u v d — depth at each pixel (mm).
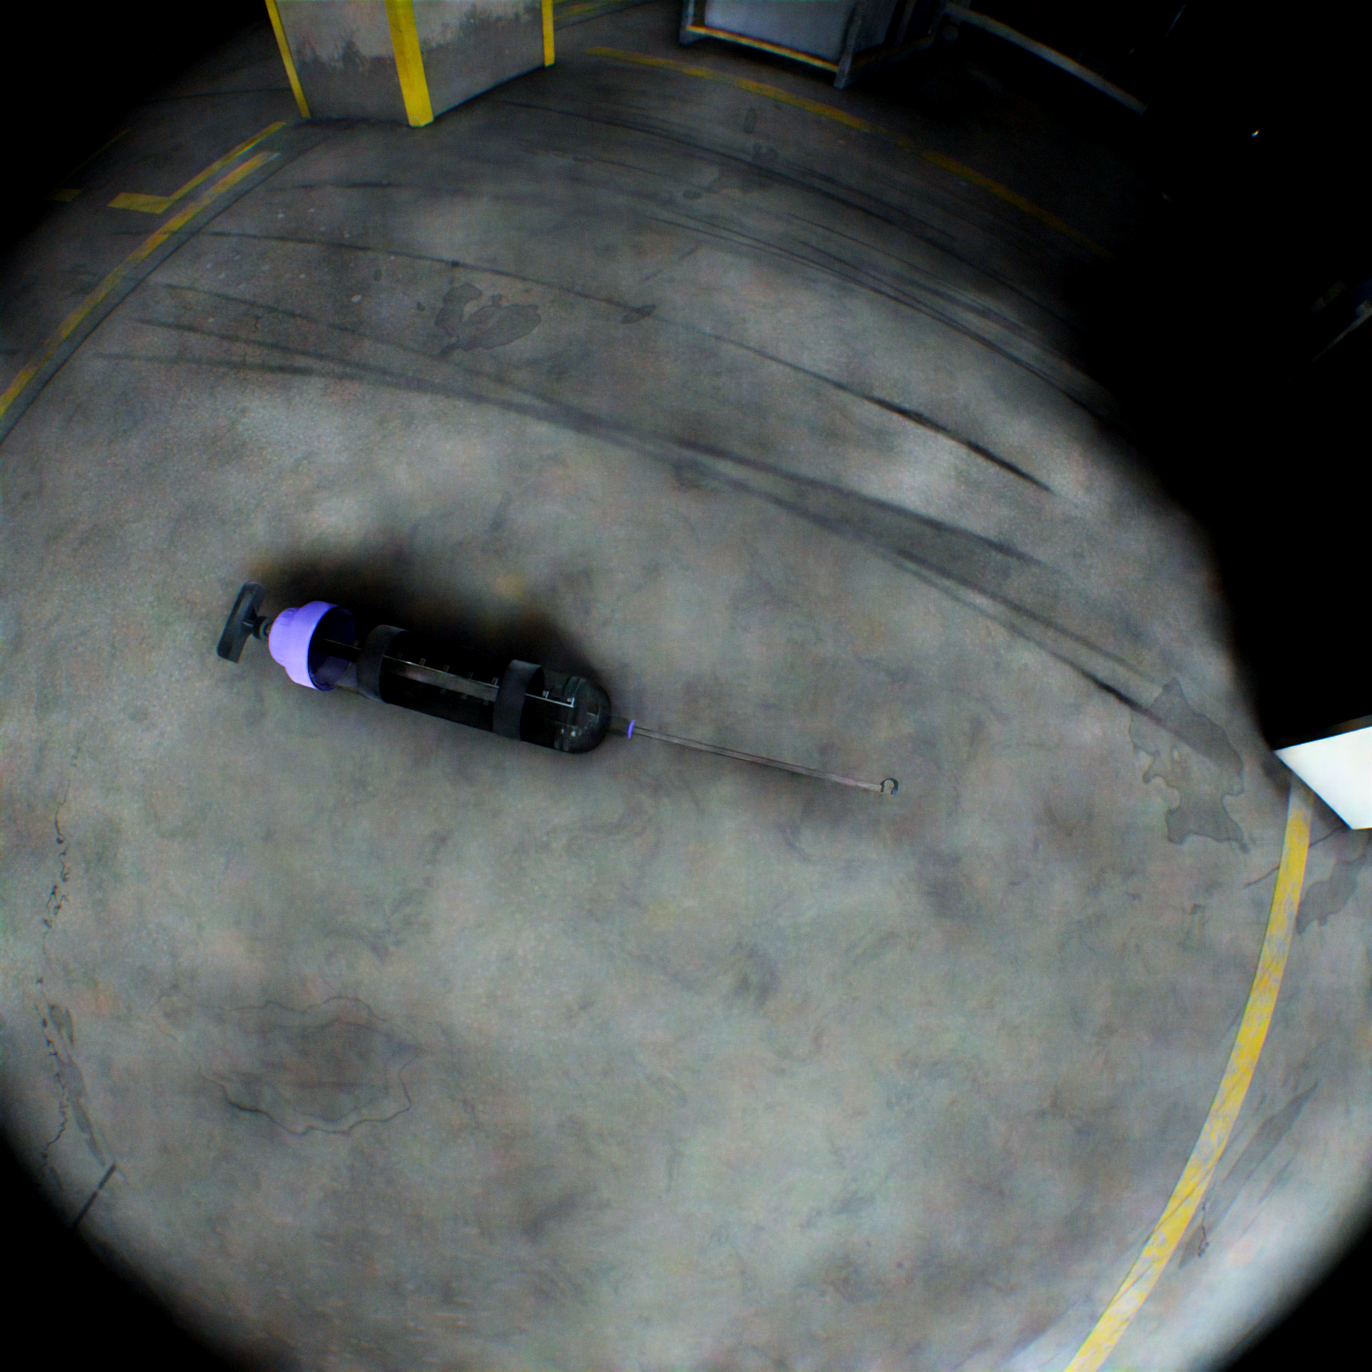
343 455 502
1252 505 689
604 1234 347
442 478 508
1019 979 449
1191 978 467
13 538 415
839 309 643
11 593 399
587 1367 298
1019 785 500
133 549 442
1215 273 965
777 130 789
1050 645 547
